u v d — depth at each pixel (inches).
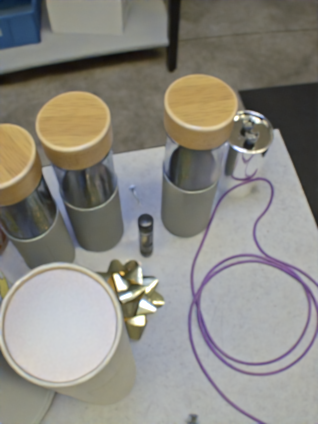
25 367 10.10
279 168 24.63
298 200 23.69
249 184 22.53
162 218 22.57
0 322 10.42
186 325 20.68
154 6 71.24
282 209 23.45
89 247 21.86
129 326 19.80
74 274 11.19
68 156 14.61
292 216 23.25
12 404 13.65
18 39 65.73
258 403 18.93
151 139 66.95
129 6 70.52
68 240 20.46
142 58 74.98
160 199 23.77
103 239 21.01
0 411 12.84
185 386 19.37
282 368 19.50
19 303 10.83
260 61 74.78
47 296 10.92
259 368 19.68
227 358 19.93
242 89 71.64
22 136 14.56
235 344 20.23
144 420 18.68
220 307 21.06
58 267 11.12
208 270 21.93
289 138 66.87
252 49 76.19
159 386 19.39
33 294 10.94
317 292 21.31
